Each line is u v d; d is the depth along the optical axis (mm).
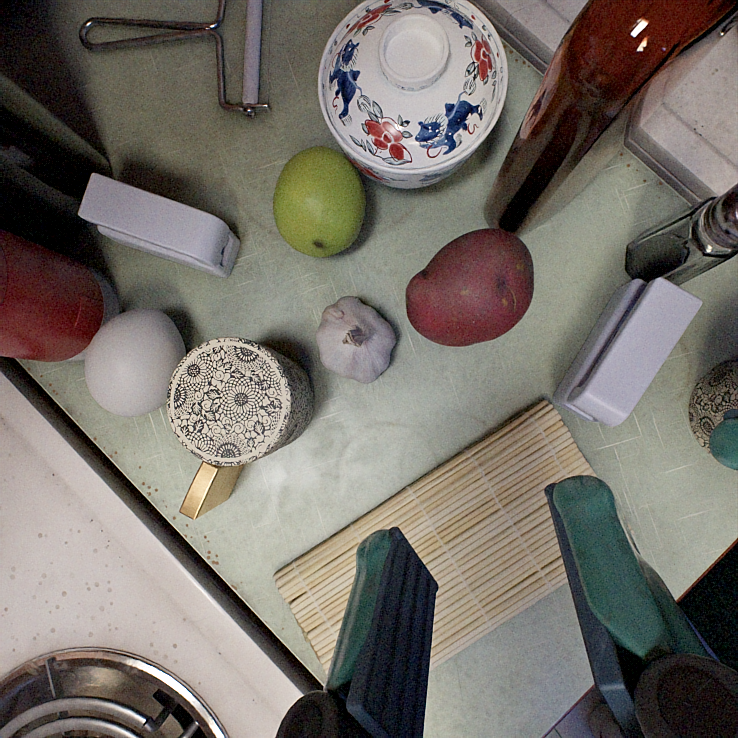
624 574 74
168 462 339
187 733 331
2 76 252
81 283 300
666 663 60
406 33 254
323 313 303
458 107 257
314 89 342
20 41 359
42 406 341
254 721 321
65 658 327
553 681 315
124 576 330
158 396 299
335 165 276
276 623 329
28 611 334
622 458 318
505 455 311
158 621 328
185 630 326
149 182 348
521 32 326
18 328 258
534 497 311
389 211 335
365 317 291
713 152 309
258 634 326
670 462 315
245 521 333
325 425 332
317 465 331
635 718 64
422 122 257
